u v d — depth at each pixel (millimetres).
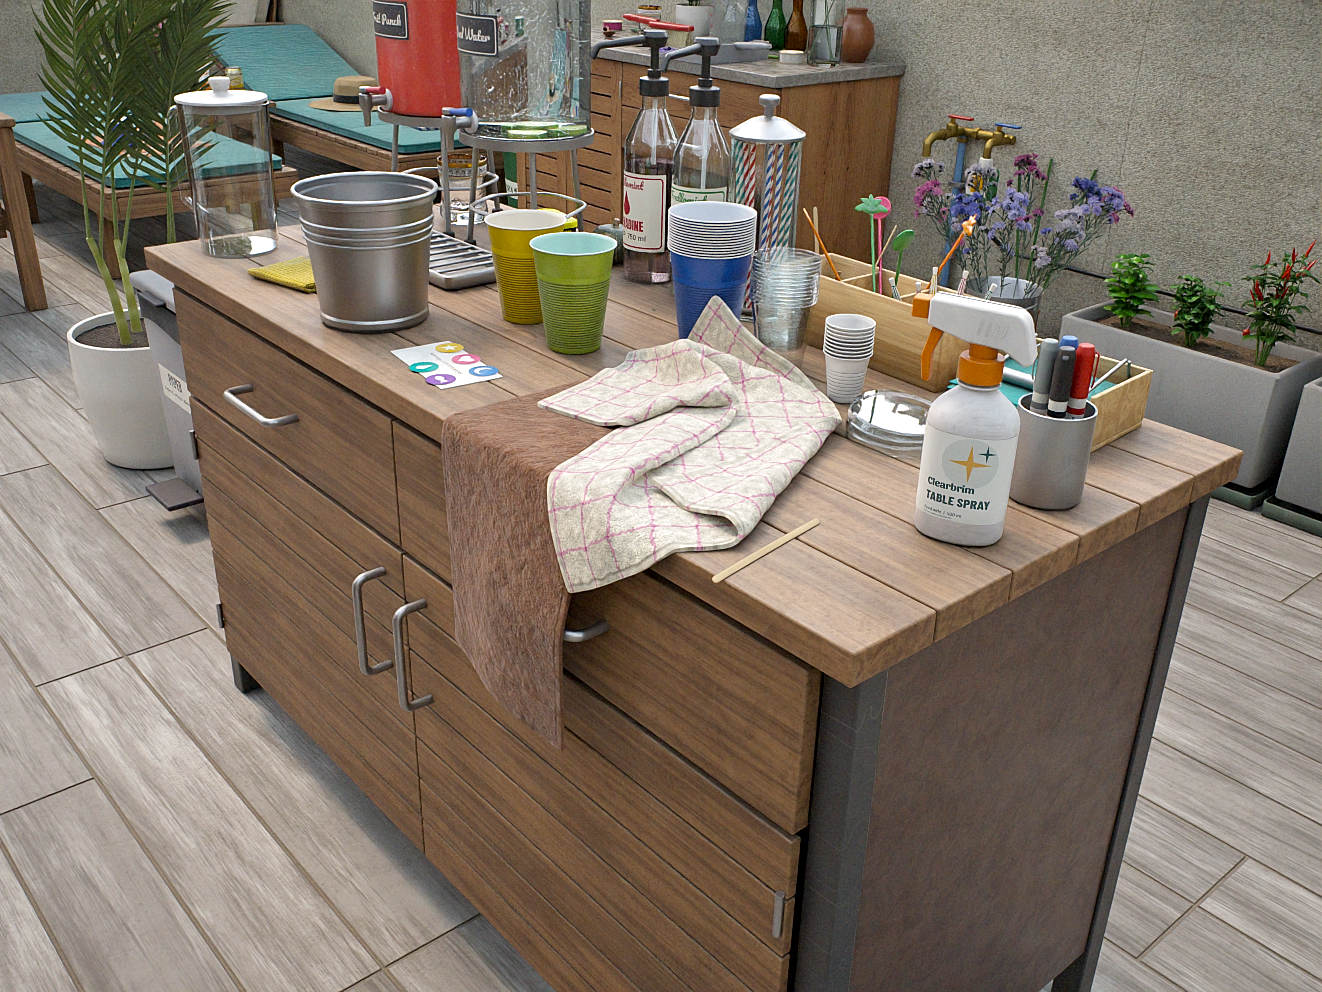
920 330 1306
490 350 1401
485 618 1199
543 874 1350
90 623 2249
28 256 3777
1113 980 1563
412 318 1457
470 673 1353
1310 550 2622
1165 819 1840
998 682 1063
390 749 1596
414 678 1472
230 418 1709
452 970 1551
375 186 1502
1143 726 1317
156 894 1654
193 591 2359
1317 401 2615
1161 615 1253
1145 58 2976
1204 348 2918
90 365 2700
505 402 1248
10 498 2690
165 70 2455
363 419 1386
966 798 1101
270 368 1552
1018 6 3191
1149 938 1627
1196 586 2471
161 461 2823
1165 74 2950
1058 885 1326
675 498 1049
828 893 1000
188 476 2623
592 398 1254
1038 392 1051
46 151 4333
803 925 1038
